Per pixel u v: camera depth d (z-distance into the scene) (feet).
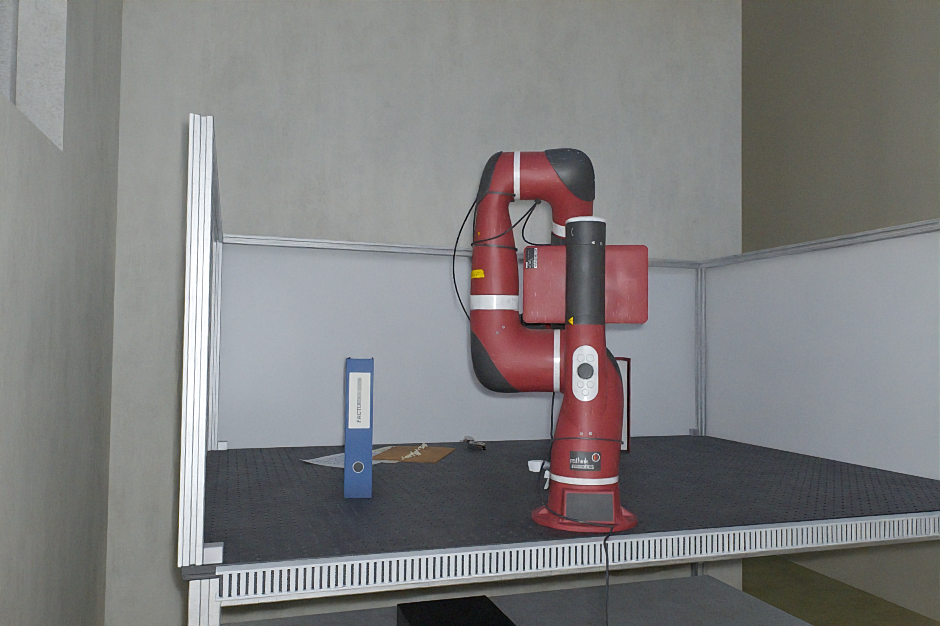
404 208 8.958
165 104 8.239
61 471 6.036
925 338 6.531
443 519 4.686
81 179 6.479
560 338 4.911
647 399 9.350
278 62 8.596
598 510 4.497
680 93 10.077
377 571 3.827
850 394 7.302
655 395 9.389
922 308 6.566
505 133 9.351
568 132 9.594
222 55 8.425
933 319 6.461
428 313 8.476
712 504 5.248
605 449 4.573
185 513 3.635
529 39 9.483
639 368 9.327
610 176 9.743
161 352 8.146
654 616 7.844
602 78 9.755
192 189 3.692
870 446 7.062
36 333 5.281
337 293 8.154
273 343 7.922
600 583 9.521
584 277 4.669
